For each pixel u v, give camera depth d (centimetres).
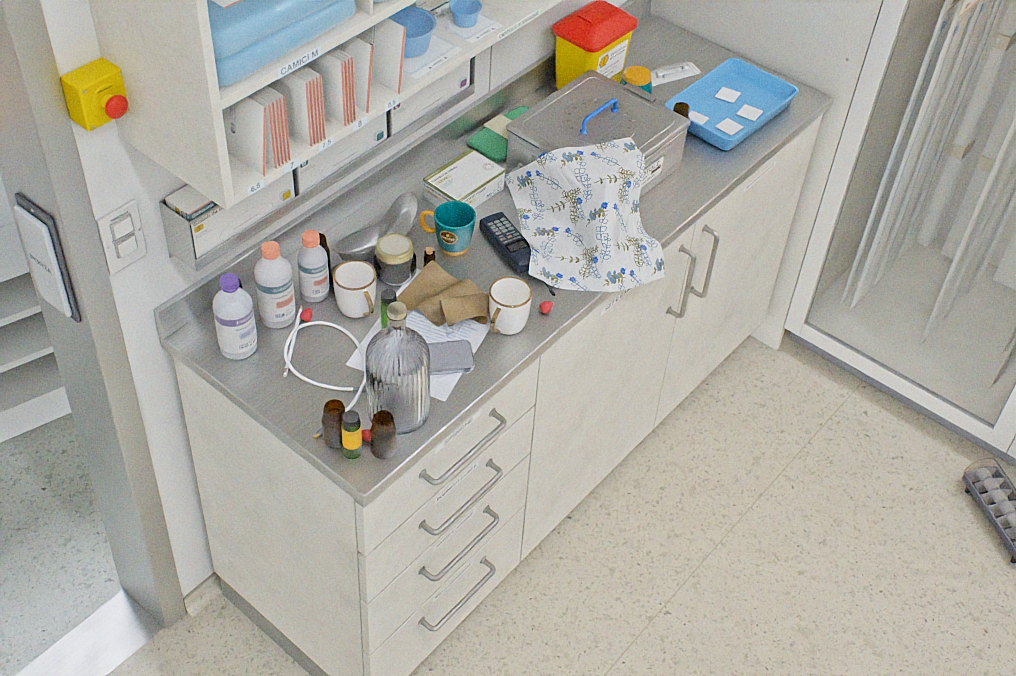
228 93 185.9
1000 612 309.7
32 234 215.5
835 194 324.0
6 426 332.6
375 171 269.7
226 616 300.2
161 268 234.1
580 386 274.8
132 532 275.5
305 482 232.5
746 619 304.7
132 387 243.5
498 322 243.4
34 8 184.7
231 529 273.3
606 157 266.7
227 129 201.7
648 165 272.2
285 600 273.0
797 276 347.9
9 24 182.9
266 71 190.3
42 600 302.2
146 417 252.7
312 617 266.9
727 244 304.4
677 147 279.2
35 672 289.2
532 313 250.7
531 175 271.3
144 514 267.3
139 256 226.8
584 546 317.5
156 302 237.7
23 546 312.6
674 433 344.9
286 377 236.2
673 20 330.7
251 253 250.1
